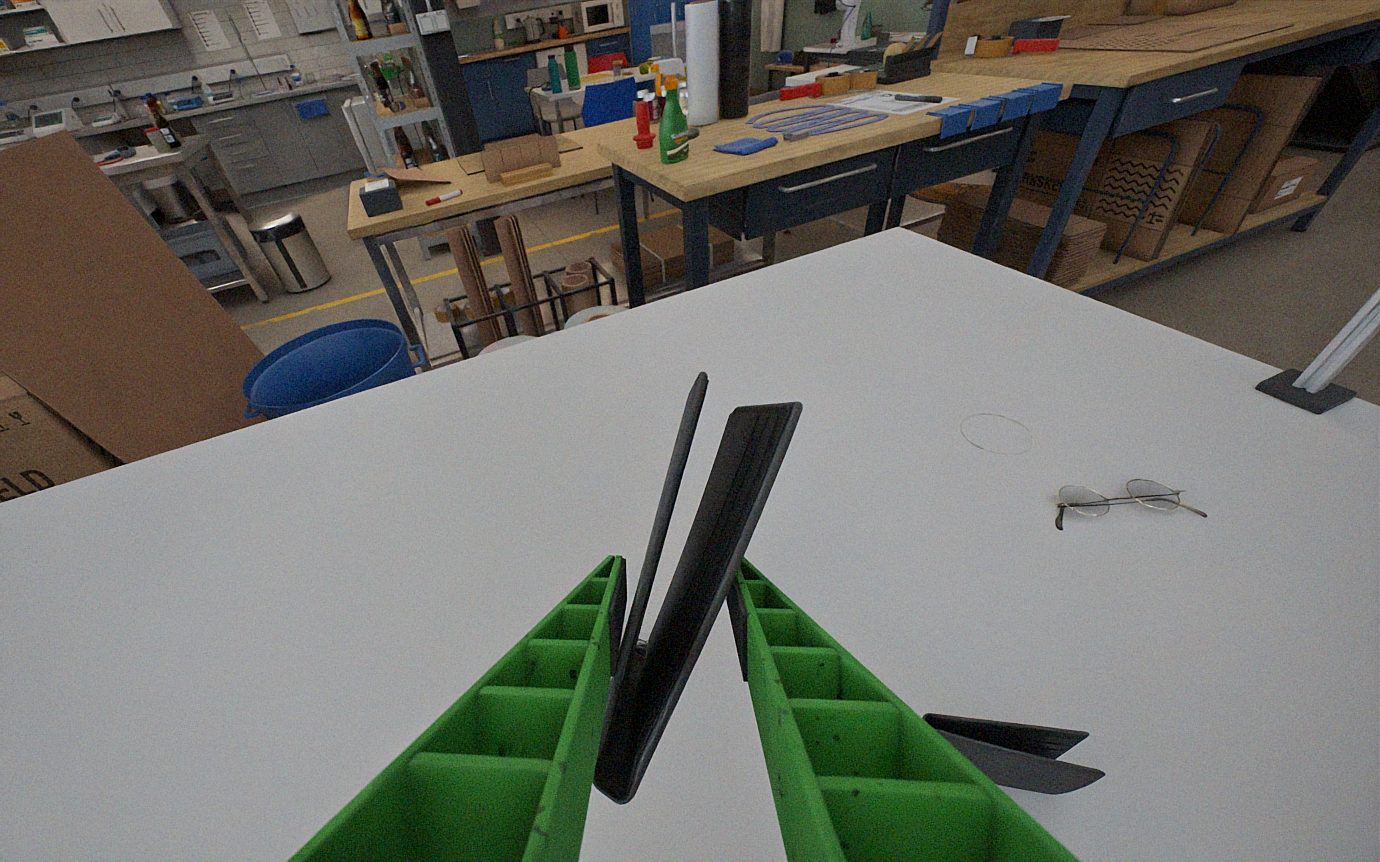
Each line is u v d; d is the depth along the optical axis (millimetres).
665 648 144
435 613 559
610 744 135
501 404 836
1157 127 1802
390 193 1717
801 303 953
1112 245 2103
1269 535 504
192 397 1262
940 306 885
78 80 4735
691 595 140
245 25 4918
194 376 1307
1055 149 2128
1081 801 373
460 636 535
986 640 464
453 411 838
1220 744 387
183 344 1322
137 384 1106
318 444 818
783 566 547
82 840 438
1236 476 558
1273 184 2114
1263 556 489
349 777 447
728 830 386
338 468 767
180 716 509
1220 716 400
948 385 730
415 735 467
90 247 1155
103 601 632
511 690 86
